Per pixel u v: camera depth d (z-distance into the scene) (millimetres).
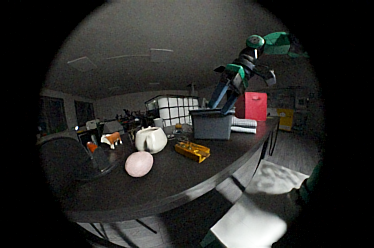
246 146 240
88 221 52
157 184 142
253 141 263
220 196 628
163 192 123
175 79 3913
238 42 1161
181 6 501
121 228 314
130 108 5184
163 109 1368
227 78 127
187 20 773
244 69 110
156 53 1643
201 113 314
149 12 535
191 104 1817
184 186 135
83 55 750
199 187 139
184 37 1210
